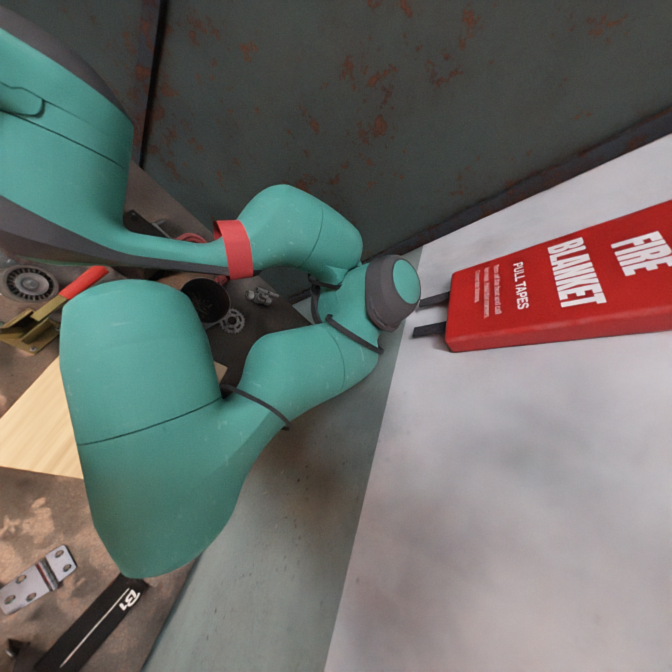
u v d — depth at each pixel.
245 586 0.399
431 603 0.245
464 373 0.374
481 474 0.282
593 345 0.287
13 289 0.355
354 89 0.497
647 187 0.362
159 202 0.564
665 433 0.213
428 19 0.396
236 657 0.339
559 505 0.228
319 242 0.333
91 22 0.570
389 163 0.578
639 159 0.401
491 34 0.386
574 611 0.190
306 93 0.530
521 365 0.326
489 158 0.506
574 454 0.242
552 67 0.390
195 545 0.186
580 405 0.262
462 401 0.349
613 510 0.207
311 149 0.616
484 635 0.211
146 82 0.617
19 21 0.175
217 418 0.213
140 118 0.701
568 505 0.225
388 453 0.376
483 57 0.407
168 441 0.180
